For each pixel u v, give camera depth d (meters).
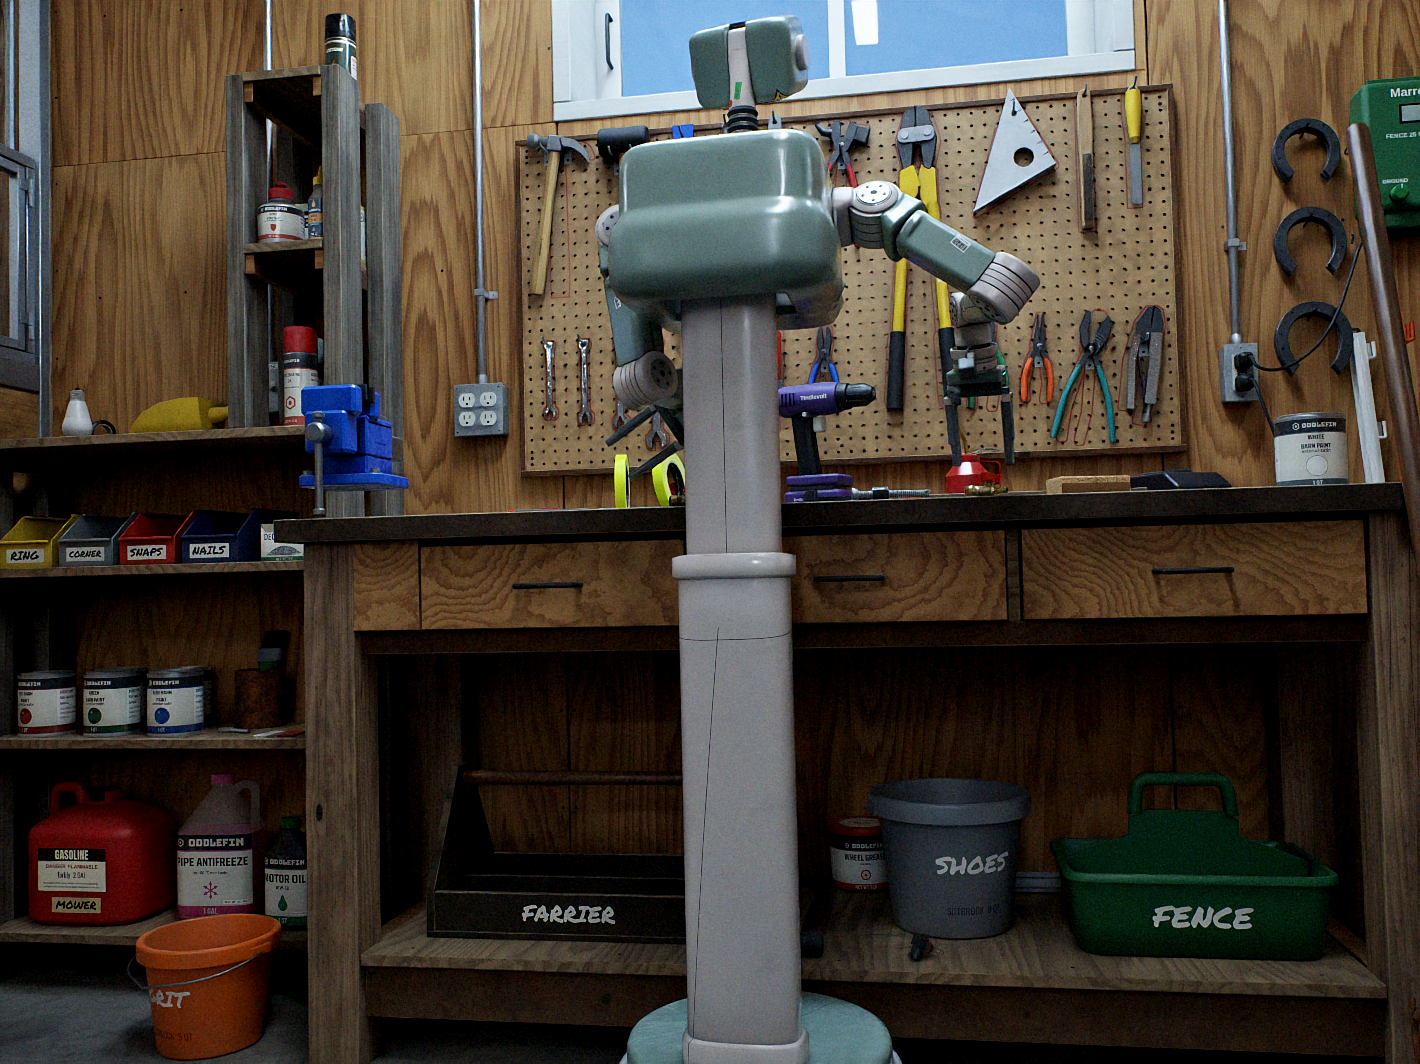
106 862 2.373
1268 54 2.287
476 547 1.920
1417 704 1.682
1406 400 1.667
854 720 2.375
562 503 2.491
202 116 2.658
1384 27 2.254
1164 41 2.320
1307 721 2.138
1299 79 2.276
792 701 1.498
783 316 1.590
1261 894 1.792
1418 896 1.674
